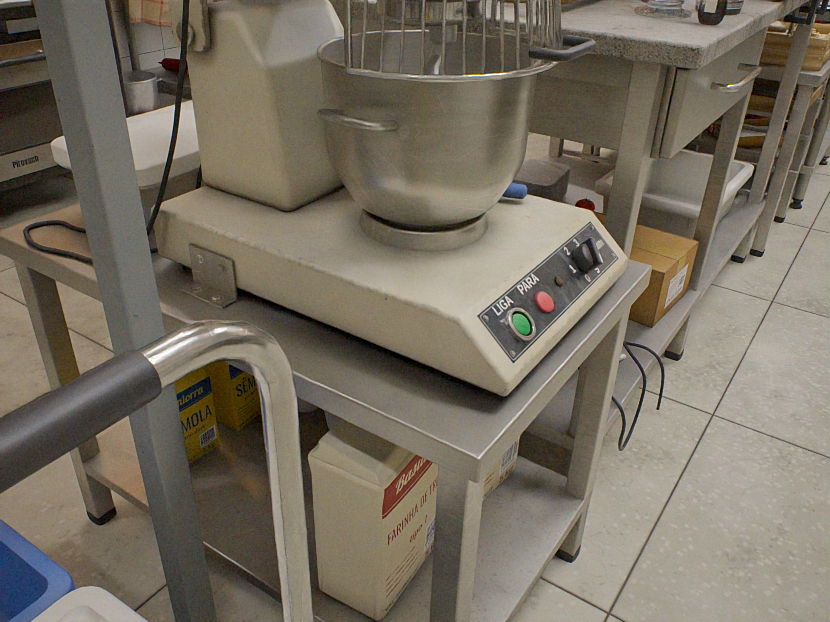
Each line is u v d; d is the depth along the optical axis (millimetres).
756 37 1299
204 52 904
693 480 1528
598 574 1316
